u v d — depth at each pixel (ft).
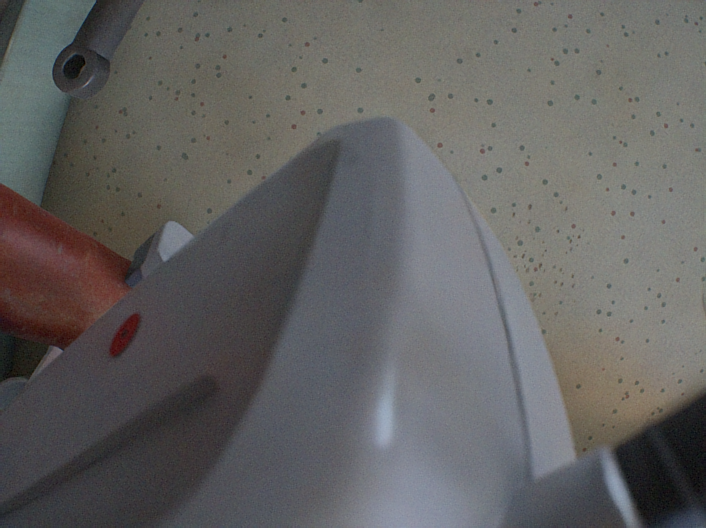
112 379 0.236
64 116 1.055
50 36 0.879
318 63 0.987
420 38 0.957
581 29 0.915
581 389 1.048
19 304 0.354
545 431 0.172
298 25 0.976
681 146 0.931
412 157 0.194
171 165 1.056
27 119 0.931
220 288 0.217
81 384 0.261
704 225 0.954
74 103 1.055
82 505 0.198
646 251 0.980
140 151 1.058
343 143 0.212
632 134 0.941
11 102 0.859
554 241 0.999
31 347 1.185
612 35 0.909
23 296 0.354
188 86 1.022
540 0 0.914
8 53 0.787
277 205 0.230
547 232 0.998
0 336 1.111
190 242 0.280
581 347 1.031
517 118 0.965
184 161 1.052
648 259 0.982
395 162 0.180
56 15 0.864
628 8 0.892
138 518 0.167
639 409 1.041
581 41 0.920
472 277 0.177
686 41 0.888
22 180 0.999
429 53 0.960
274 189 0.244
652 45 0.901
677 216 0.959
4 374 1.175
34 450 0.255
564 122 0.955
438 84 0.970
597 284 1.004
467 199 0.257
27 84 0.882
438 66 0.963
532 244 1.006
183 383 0.189
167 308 0.241
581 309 1.017
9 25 0.772
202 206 1.065
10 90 0.840
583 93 0.939
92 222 1.101
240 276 0.211
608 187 0.967
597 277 1.002
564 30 0.920
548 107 0.953
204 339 0.199
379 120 0.218
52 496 0.224
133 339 0.247
